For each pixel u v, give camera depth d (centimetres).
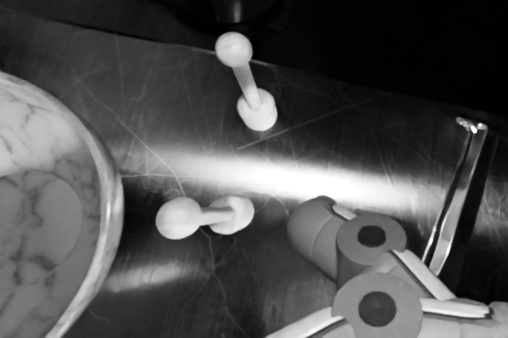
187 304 18.9
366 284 6.5
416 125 24.8
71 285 16.3
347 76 114.8
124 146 20.1
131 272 18.7
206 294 19.2
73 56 20.6
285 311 20.0
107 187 13.9
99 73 20.7
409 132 24.5
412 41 124.1
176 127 21.0
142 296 18.5
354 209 22.3
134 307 18.3
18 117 16.7
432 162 24.4
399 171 23.6
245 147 21.6
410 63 121.7
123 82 20.9
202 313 19.0
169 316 18.6
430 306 6.3
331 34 117.1
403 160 23.9
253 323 19.4
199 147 21.0
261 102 19.9
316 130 23.0
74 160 17.8
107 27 39.9
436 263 20.4
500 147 26.0
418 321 5.9
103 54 21.0
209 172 20.8
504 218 24.7
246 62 12.6
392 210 22.9
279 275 20.3
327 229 9.5
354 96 24.2
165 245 19.3
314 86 23.7
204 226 20.0
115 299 18.2
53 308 15.7
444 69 124.4
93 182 17.7
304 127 22.8
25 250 17.6
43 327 14.9
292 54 112.0
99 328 17.8
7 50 19.8
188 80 21.8
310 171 22.2
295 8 116.3
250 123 20.3
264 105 20.0
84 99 20.2
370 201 22.7
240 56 12.1
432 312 6.1
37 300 16.3
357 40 118.9
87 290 13.0
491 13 135.9
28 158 17.8
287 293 20.2
